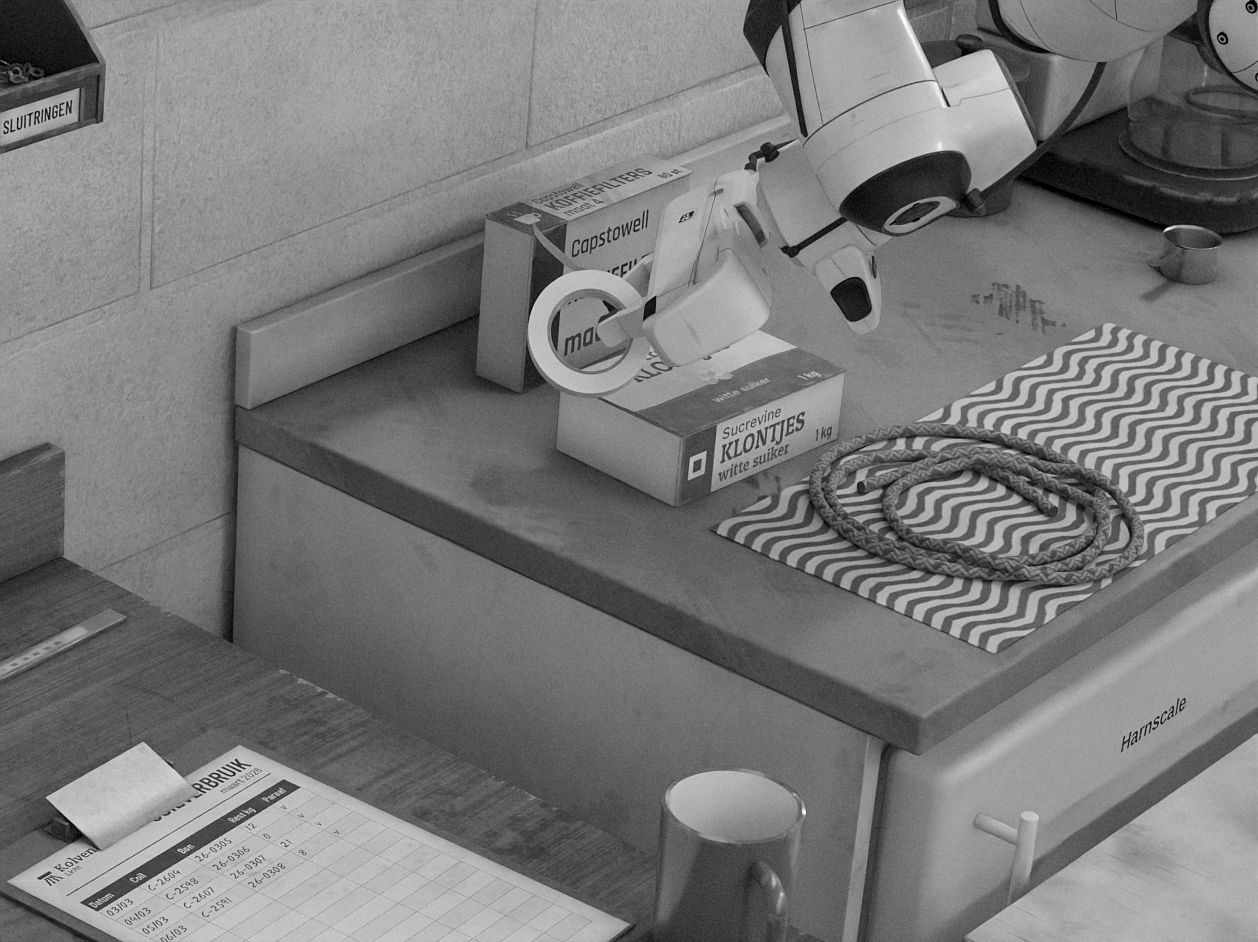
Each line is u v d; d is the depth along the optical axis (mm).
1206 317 2814
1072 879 2278
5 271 2326
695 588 2341
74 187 2352
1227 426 2629
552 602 2394
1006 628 2322
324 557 2527
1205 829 2345
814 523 2435
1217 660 2555
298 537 2538
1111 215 2995
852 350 2703
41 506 2385
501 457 2493
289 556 2551
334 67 2521
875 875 2341
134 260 2423
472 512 2417
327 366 2583
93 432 2447
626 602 2347
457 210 2688
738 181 2443
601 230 2599
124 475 2487
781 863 1999
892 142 2220
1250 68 1912
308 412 2535
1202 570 2474
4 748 2191
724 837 2068
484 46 2649
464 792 2188
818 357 2551
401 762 2214
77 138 2338
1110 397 2660
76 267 2379
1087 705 2404
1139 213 2976
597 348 2645
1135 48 2072
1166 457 2573
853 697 2244
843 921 2310
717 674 2316
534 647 2418
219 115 2441
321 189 2554
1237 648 2577
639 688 2365
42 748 2195
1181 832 2339
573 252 2581
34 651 2294
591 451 2486
